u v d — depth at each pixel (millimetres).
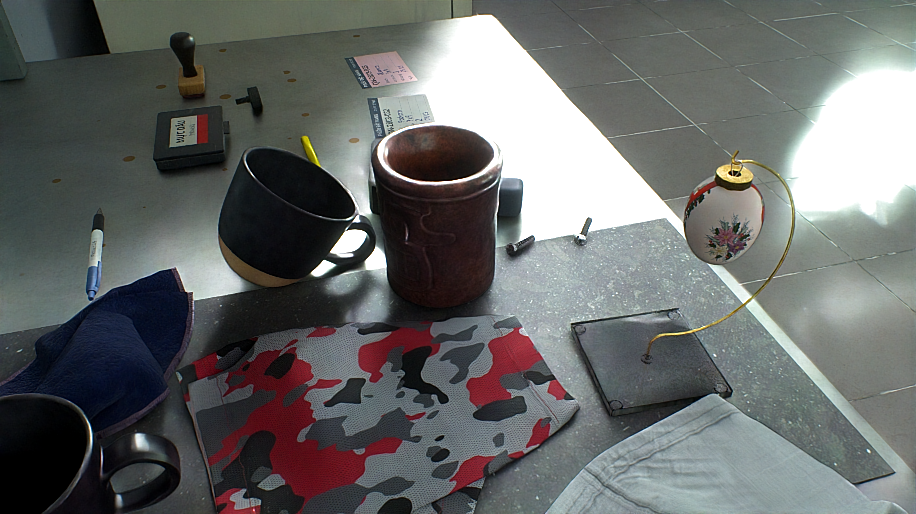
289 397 481
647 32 3370
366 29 1080
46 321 576
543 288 601
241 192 540
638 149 2502
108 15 1302
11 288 609
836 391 512
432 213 515
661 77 2971
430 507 437
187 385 515
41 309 588
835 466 461
